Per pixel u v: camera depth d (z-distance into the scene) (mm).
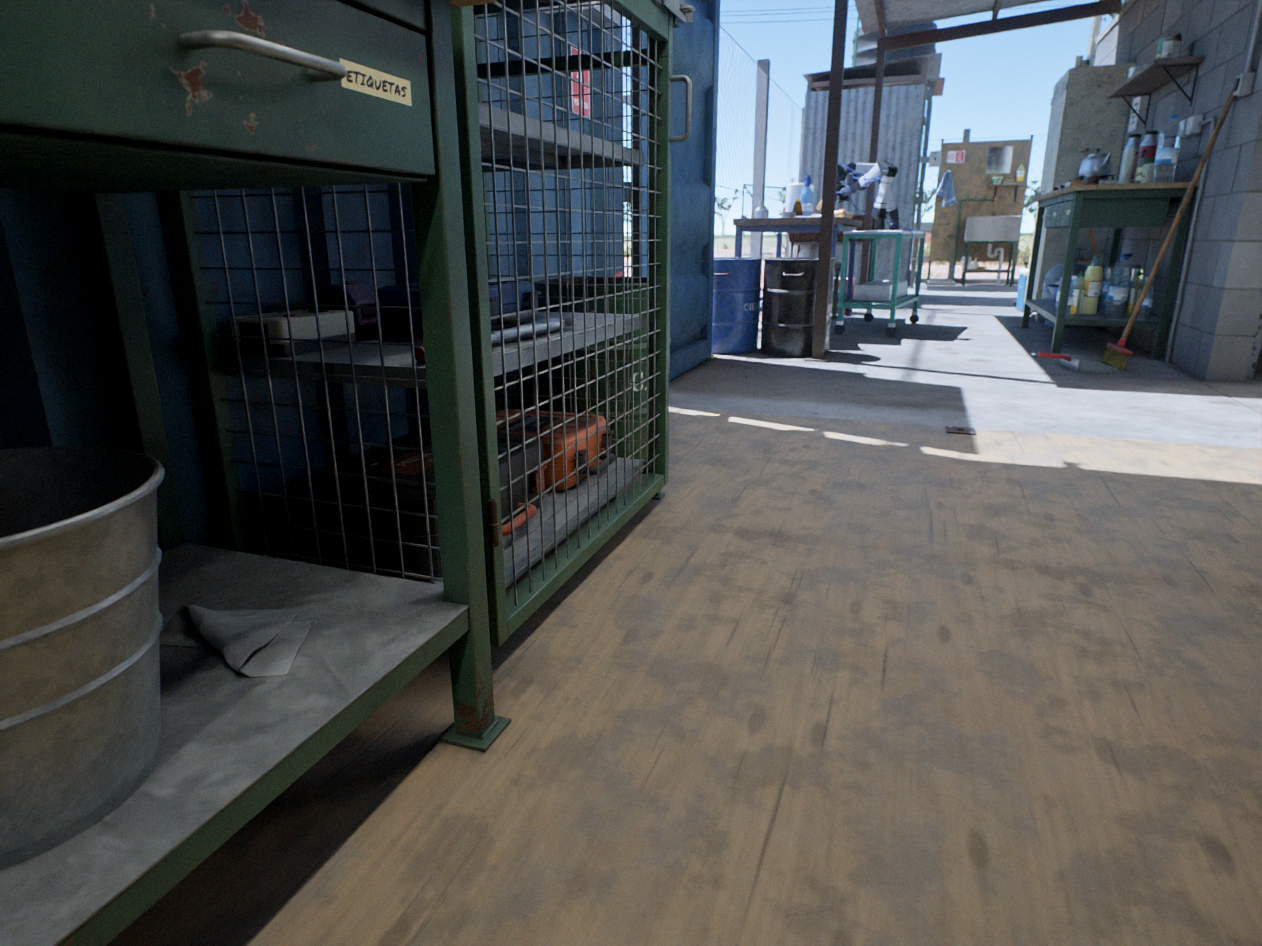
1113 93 4780
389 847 837
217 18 539
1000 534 1701
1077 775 942
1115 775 941
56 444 1020
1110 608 1362
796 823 868
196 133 532
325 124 645
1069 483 2047
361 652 845
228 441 1239
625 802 902
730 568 1536
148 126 499
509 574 1302
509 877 797
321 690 774
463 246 860
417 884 789
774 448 2403
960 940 722
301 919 749
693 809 890
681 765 964
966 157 9995
